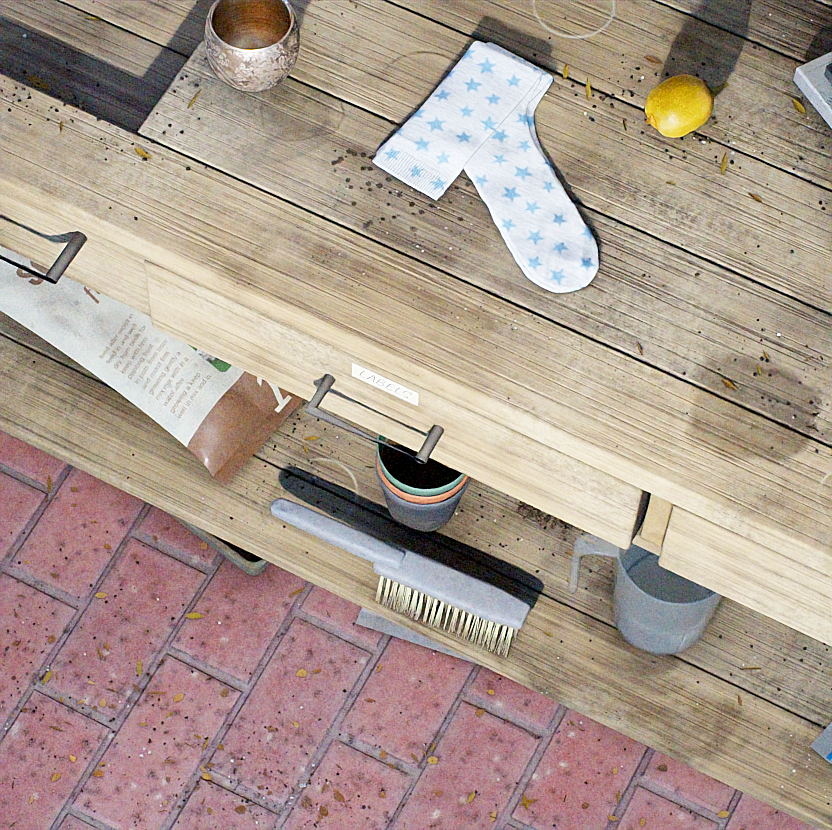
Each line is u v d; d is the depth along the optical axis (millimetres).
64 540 2767
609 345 1892
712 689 2445
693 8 2058
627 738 2667
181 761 2640
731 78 2022
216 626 2719
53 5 2078
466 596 2422
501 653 2458
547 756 2655
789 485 1833
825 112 1995
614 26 2045
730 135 1993
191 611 2728
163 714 2666
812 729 2426
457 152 1964
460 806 2623
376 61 2020
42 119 1981
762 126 1998
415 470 2518
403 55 2024
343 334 1889
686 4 2060
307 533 2518
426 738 2661
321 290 1907
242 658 2701
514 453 1935
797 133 1996
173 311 2024
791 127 1999
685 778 2647
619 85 2015
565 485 1937
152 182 1953
